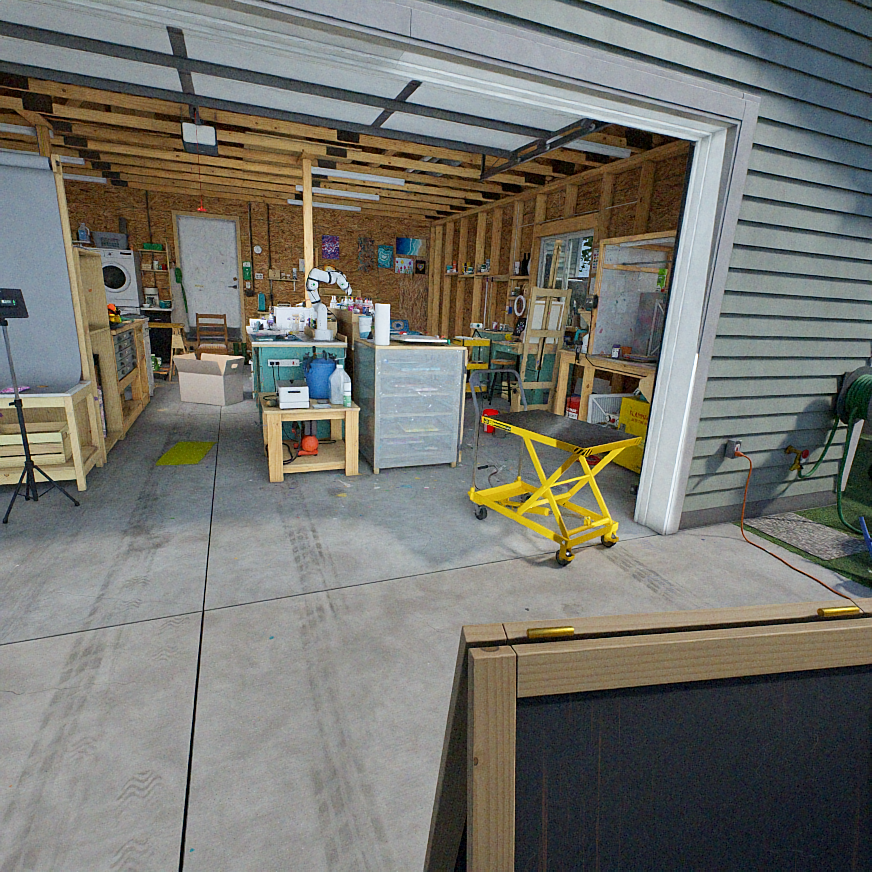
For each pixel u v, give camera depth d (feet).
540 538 9.161
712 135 8.063
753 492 10.351
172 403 18.253
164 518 9.221
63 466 10.087
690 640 1.737
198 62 8.982
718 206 8.036
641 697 1.734
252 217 28.484
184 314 27.246
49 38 8.195
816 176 8.650
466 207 28.259
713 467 9.673
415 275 32.830
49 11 7.536
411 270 32.582
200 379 18.191
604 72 6.634
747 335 9.102
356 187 23.942
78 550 7.981
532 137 12.253
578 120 10.907
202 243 28.240
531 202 22.331
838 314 9.826
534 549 8.741
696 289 8.506
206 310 29.198
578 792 1.704
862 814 1.916
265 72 9.306
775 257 8.822
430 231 32.426
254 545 8.407
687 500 9.669
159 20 5.317
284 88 9.590
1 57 9.291
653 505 9.680
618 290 16.914
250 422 16.171
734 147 7.744
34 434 9.925
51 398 9.655
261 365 12.760
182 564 7.726
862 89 8.497
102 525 8.840
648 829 1.755
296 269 30.068
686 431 8.992
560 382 15.851
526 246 22.911
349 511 9.904
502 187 22.493
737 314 8.869
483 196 24.309
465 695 1.851
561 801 1.694
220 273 28.957
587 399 14.887
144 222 26.684
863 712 1.901
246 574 7.541
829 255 9.337
